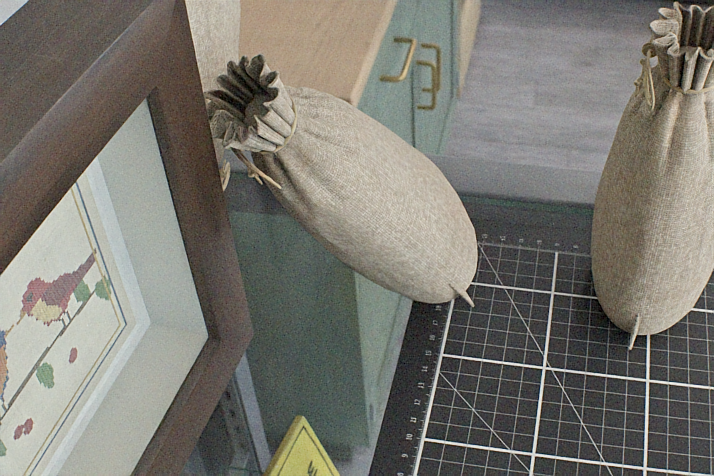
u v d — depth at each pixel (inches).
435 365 17.24
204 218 15.03
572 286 18.47
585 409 16.26
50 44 11.51
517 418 16.24
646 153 14.99
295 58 44.99
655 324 16.79
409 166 16.58
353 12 47.97
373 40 45.82
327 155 15.00
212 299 15.93
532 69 102.73
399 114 61.24
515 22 110.45
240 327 17.42
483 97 99.23
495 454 15.72
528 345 17.44
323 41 46.00
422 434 16.13
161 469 15.12
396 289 17.55
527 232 19.70
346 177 15.16
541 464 15.50
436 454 15.80
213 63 17.36
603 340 17.39
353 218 15.67
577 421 16.09
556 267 18.89
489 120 96.14
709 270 16.77
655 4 112.41
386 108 55.07
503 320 17.94
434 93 65.61
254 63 15.06
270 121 14.33
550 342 17.45
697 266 16.21
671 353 17.04
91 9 12.11
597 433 15.87
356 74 43.61
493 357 17.29
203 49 16.93
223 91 15.31
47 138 10.47
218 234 15.68
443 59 80.70
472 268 17.58
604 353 17.16
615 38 106.81
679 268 16.10
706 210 15.53
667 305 16.57
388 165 15.98
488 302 18.31
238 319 17.25
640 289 16.44
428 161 17.96
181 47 13.15
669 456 15.39
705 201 15.37
